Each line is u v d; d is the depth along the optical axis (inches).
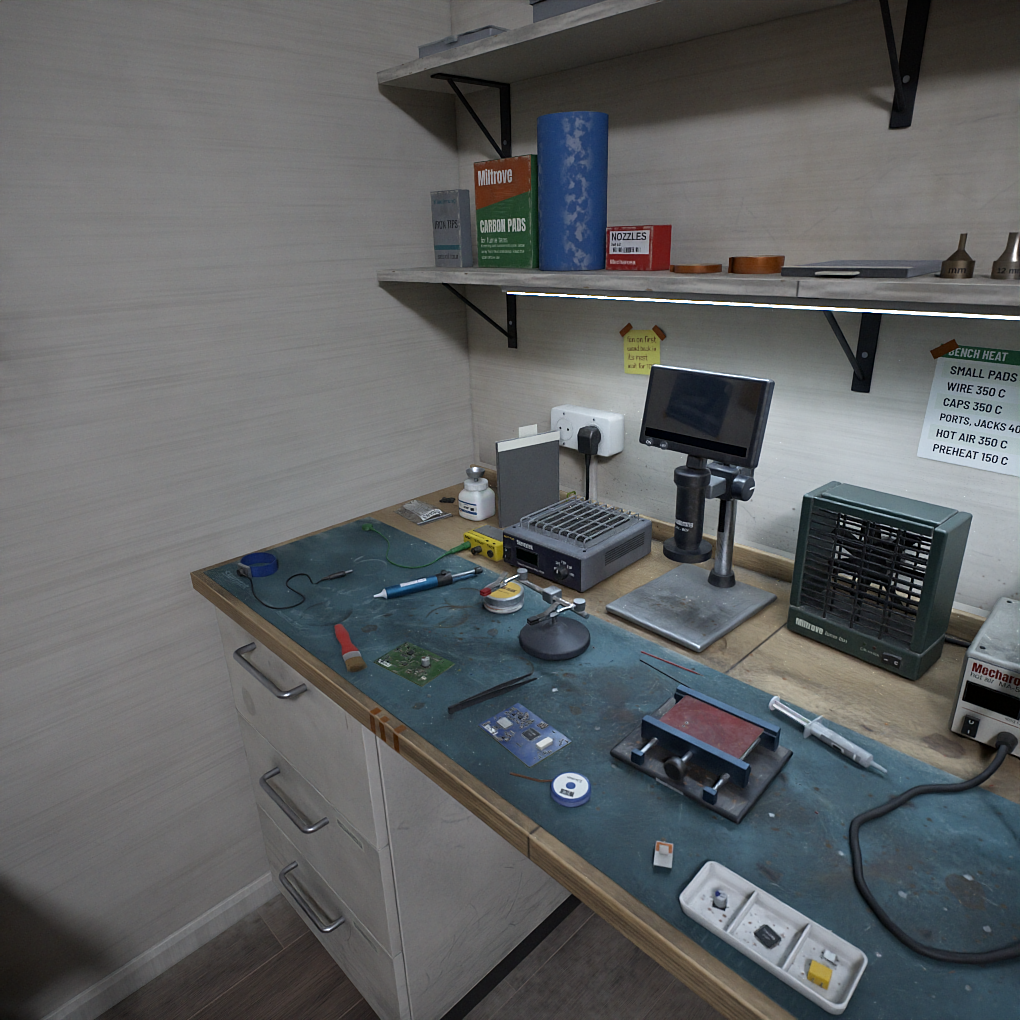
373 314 52.56
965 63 30.89
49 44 35.69
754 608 39.01
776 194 38.17
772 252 39.19
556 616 36.46
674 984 50.89
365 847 39.76
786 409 41.12
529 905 50.90
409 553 48.18
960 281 26.45
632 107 42.81
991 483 34.65
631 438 49.90
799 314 39.06
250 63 42.48
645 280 35.07
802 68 35.56
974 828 25.02
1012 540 34.68
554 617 36.45
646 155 43.03
